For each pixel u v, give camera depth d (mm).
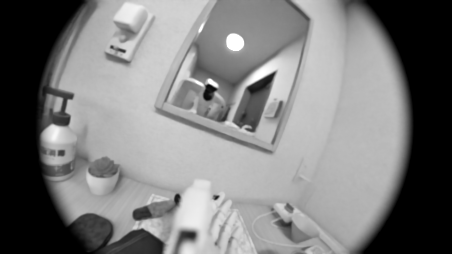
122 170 250
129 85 234
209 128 300
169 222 183
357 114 346
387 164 203
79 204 114
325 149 441
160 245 123
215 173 320
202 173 310
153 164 272
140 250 100
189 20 248
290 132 376
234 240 117
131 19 171
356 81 371
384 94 253
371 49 304
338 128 412
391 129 216
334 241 226
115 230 118
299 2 329
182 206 53
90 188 144
